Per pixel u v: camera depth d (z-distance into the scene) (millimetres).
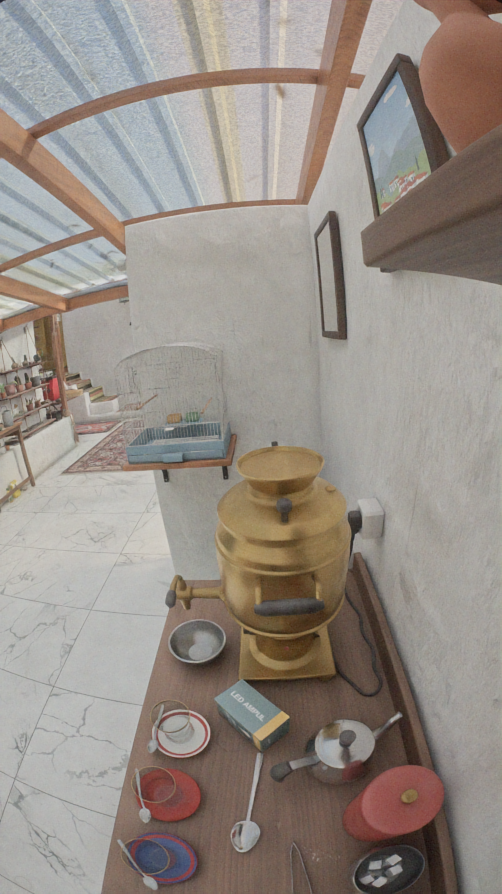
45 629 1567
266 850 218
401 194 335
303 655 545
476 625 292
